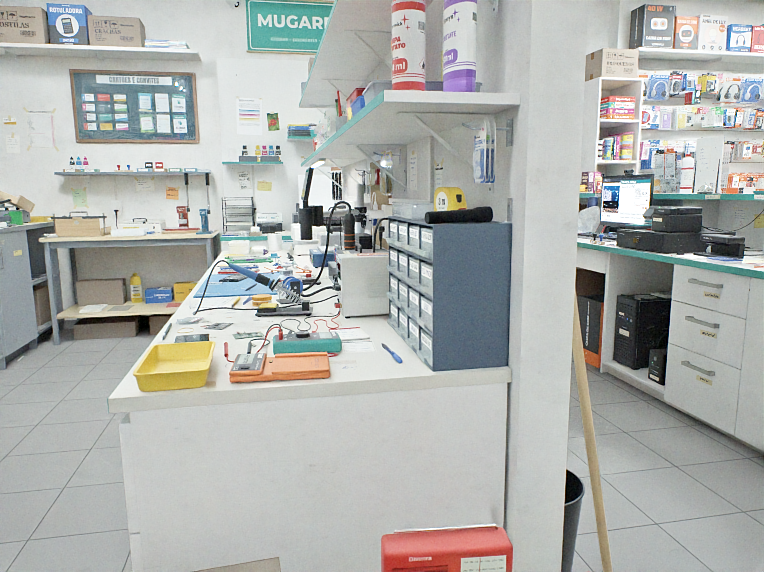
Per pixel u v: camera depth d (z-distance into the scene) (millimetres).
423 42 962
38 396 3169
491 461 1078
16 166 4511
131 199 4716
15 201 4224
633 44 5067
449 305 1029
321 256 2473
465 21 959
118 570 1696
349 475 1026
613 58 4791
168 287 4803
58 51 4291
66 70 4470
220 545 1000
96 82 4520
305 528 1026
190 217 4830
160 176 4731
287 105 4818
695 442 2522
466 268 1023
